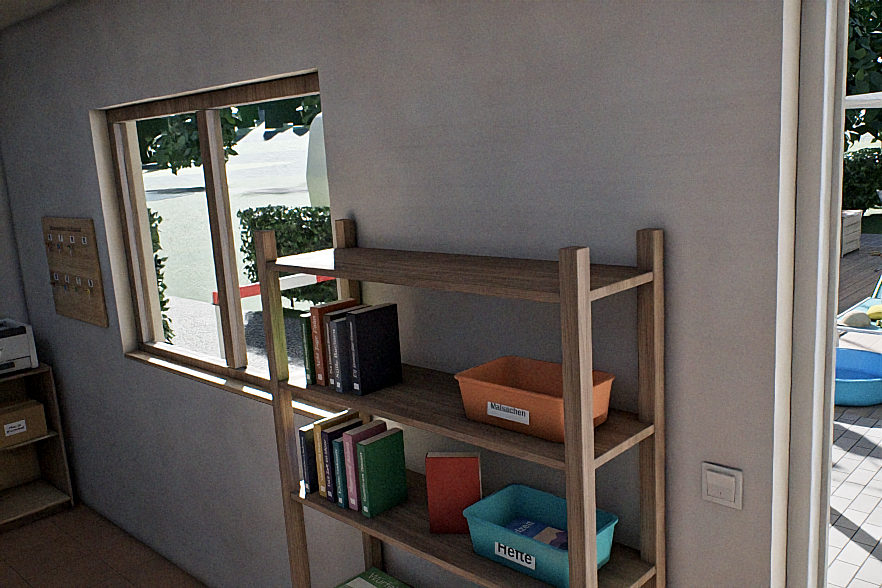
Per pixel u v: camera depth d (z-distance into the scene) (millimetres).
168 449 3359
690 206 1506
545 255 1769
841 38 1393
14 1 3185
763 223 1414
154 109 3046
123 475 3769
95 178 3375
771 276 1421
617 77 1564
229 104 2675
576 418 1389
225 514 3098
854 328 5556
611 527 1649
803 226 1443
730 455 1542
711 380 1541
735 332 1489
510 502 1847
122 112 3238
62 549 3737
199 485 3213
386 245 2139
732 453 1538
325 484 2061
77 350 3892
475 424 1649
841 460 4187
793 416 1521
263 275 2010
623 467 1725
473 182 1879
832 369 1509
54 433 4089
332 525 2577
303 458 2091
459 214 1929
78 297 3709
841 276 9137
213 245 2921
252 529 2965
